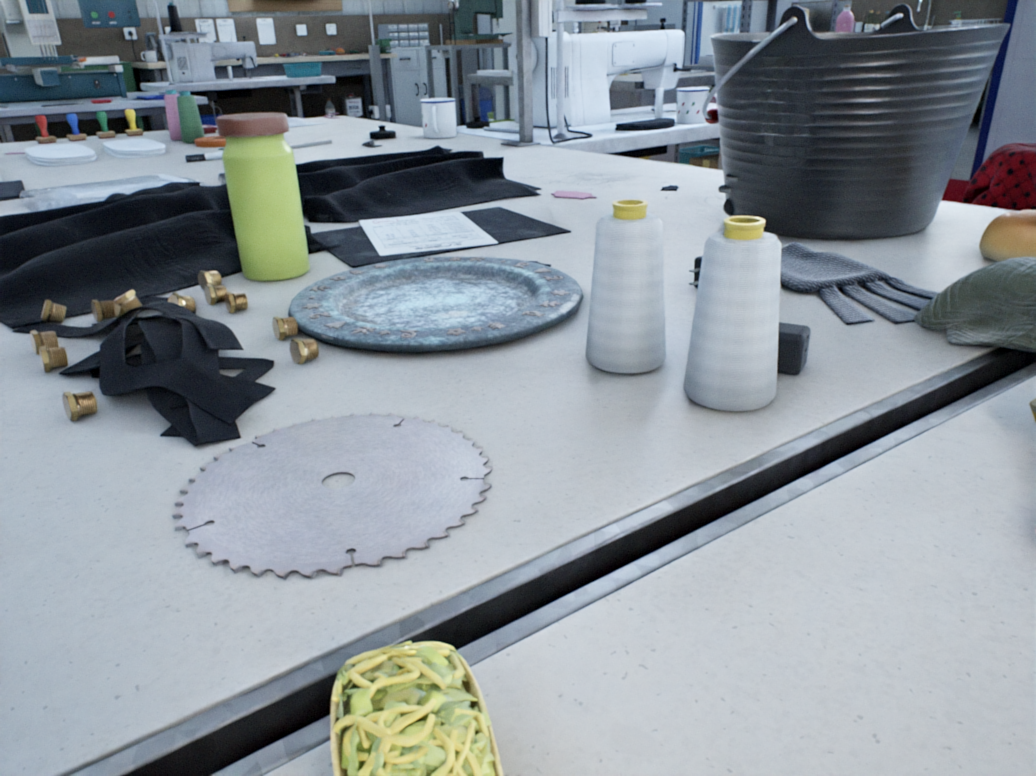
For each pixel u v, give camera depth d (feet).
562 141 6.419
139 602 1.245
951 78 2.812
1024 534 1.335
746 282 1.660
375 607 1.214
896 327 2.243
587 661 1.097
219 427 1.755
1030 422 1.698
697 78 13.008
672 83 8.155
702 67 14.112
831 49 2.764
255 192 2.730
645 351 1.962
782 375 1.964
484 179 4.407
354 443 1.693
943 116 2.892
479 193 4.210
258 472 1.592
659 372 2.006
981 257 2.858
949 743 0.958
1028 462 1.548
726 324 1.702
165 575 1.306
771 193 3.151
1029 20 15.959
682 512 1.454
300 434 1.739
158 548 1.376
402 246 3.245
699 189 4.226
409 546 1.345
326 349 2.229
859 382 1.912
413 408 1.858
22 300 2.662
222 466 1.620
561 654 1.111
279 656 1.125
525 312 2.319
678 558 1.313
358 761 0.674
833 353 2.084
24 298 2.669
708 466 1.571
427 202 4.079
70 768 0.967
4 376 2.119
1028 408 1.758
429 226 3.568
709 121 3.534
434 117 6.439
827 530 1.361
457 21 20.807
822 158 2.967
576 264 2.956
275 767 0.962
